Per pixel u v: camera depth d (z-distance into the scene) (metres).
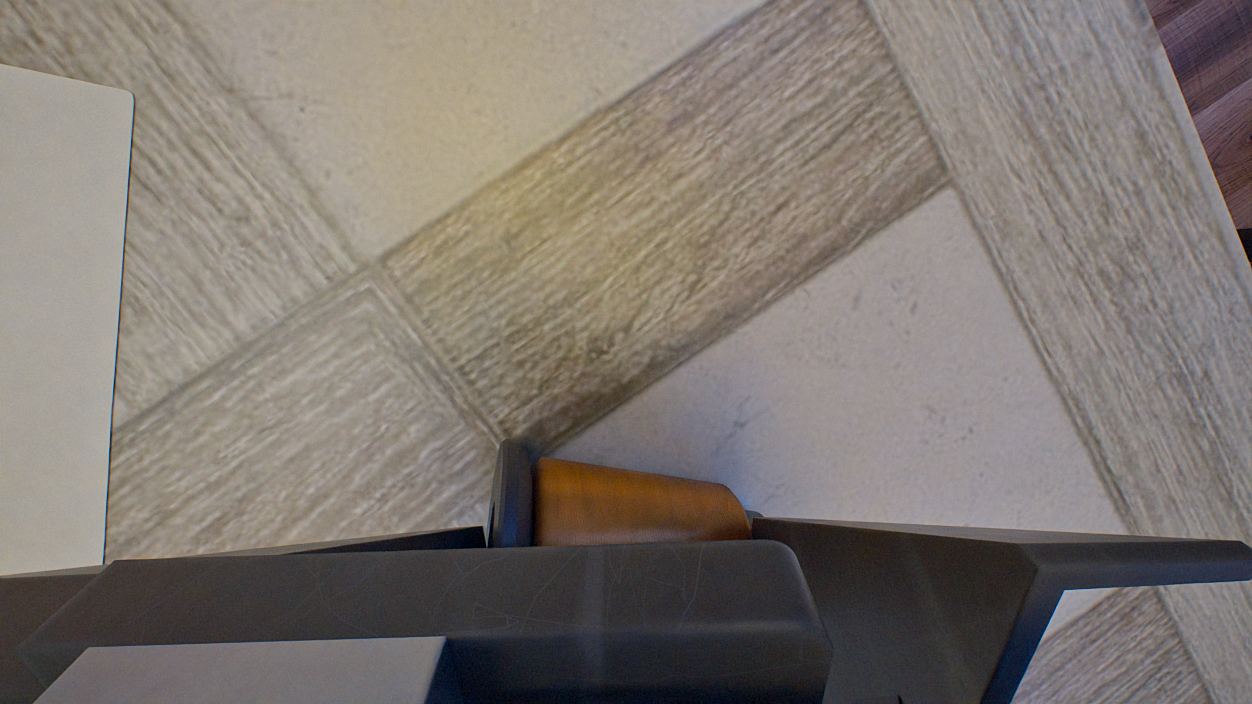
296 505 0.147
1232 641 0.192
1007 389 0.168
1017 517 0.175
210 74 0.130
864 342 0.160
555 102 0.141
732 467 0.161
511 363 0.149
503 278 0.145
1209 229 0.169
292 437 0.144
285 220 0.137
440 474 0.150
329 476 0.147
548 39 0.138
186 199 0.134
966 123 0.155
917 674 0.058
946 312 0.162
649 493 0.129
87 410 0.137
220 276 0.137
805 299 0.156
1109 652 0.187
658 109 0.144
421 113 0.137
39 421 0.136
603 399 0.153
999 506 0.173
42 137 0.128
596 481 0.126
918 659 0.057
